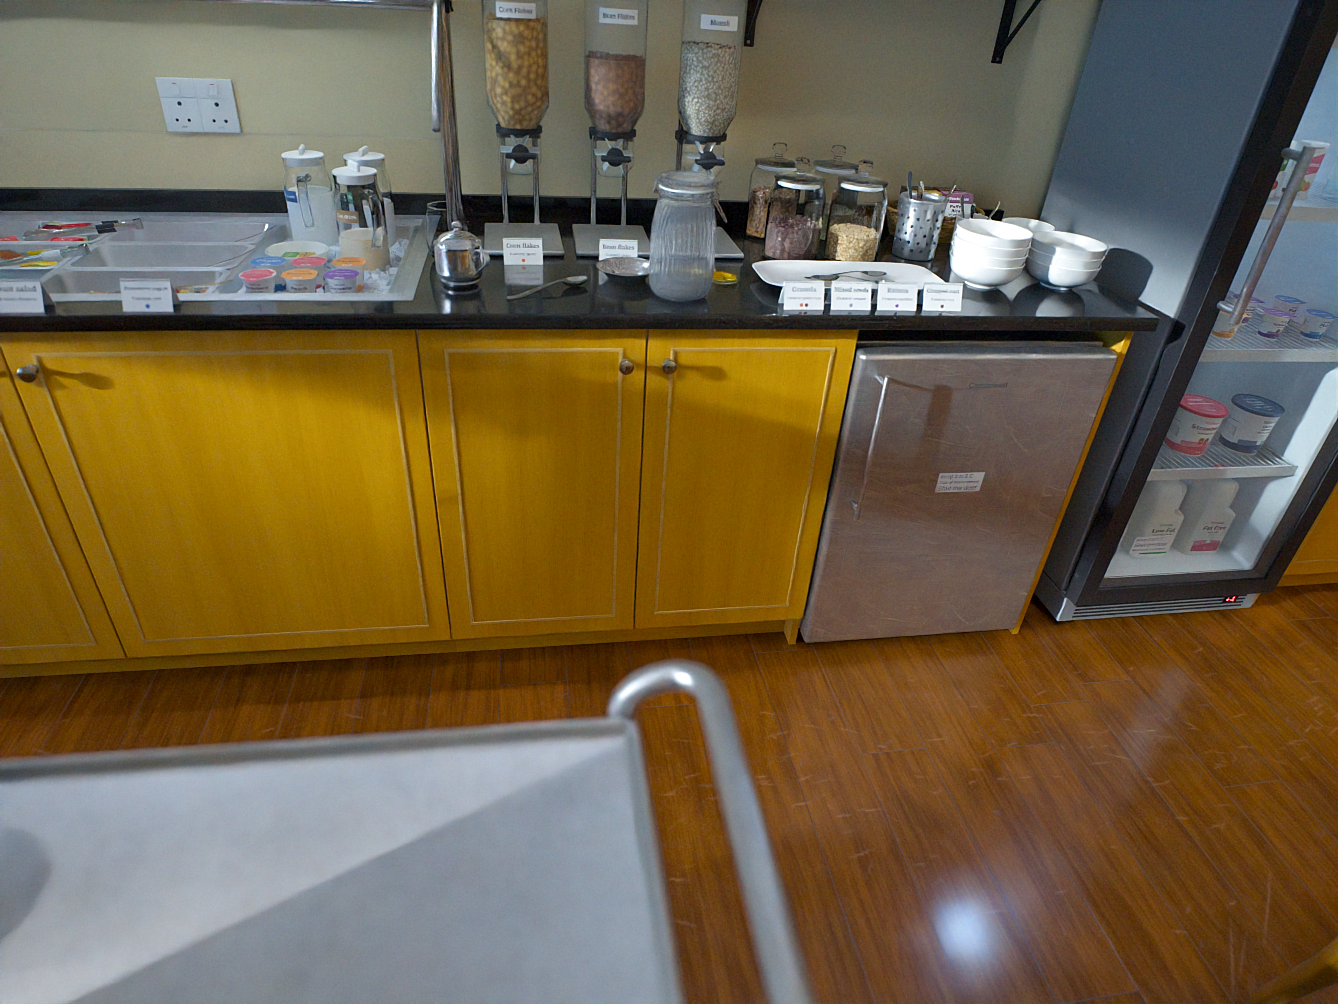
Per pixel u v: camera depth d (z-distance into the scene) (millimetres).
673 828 1613
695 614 1950
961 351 1657
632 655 2017
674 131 1974
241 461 1550
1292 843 1661
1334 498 2157
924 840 1623
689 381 1608
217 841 622
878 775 1753
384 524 1678
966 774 1768
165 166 1839
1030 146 2130
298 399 1501
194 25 1702
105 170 1823
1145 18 1777
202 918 571
